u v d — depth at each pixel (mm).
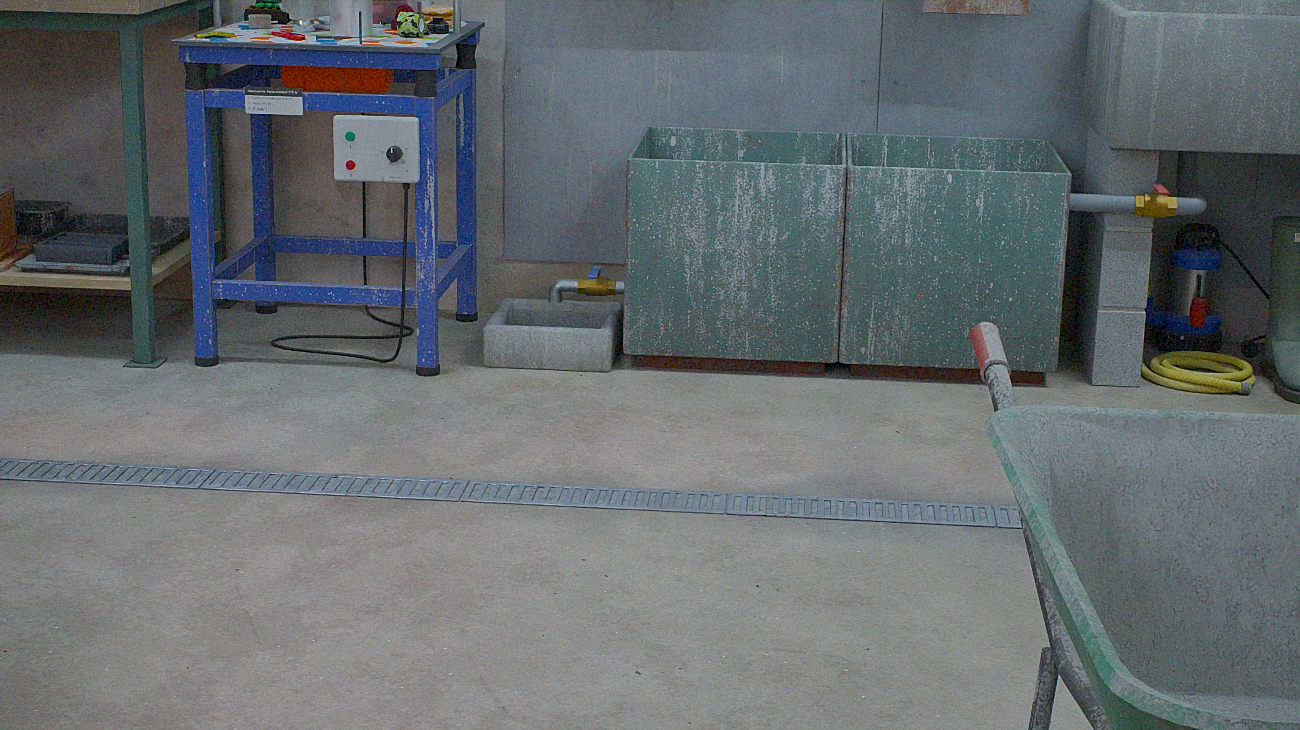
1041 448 2428
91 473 3950
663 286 4699
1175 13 4440
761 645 3211
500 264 5267
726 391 4614
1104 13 4660
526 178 5197
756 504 3853
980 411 4500
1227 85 4461
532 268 5262
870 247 4633
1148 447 2429
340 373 4694
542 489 3923
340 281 5316
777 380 4712
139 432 4225
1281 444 2421
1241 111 4473
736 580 3481
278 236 5185
